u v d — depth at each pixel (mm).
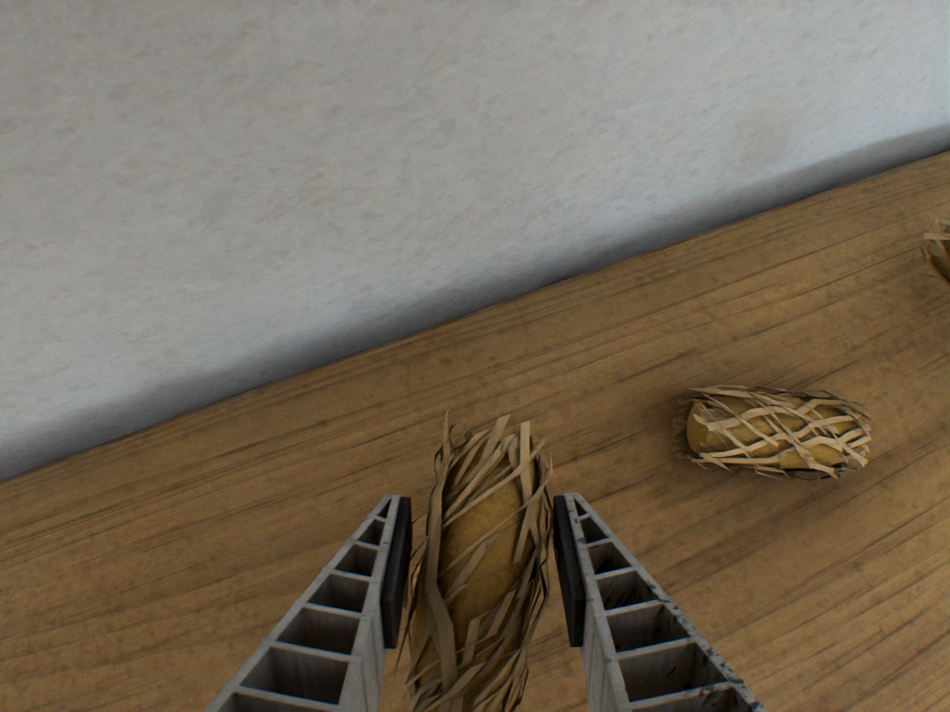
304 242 186
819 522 190
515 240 227
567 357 214
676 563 185
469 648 110
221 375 225
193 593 179
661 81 186
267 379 240
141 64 122
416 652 114
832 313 223
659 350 216
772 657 172
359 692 84
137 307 180
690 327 220
